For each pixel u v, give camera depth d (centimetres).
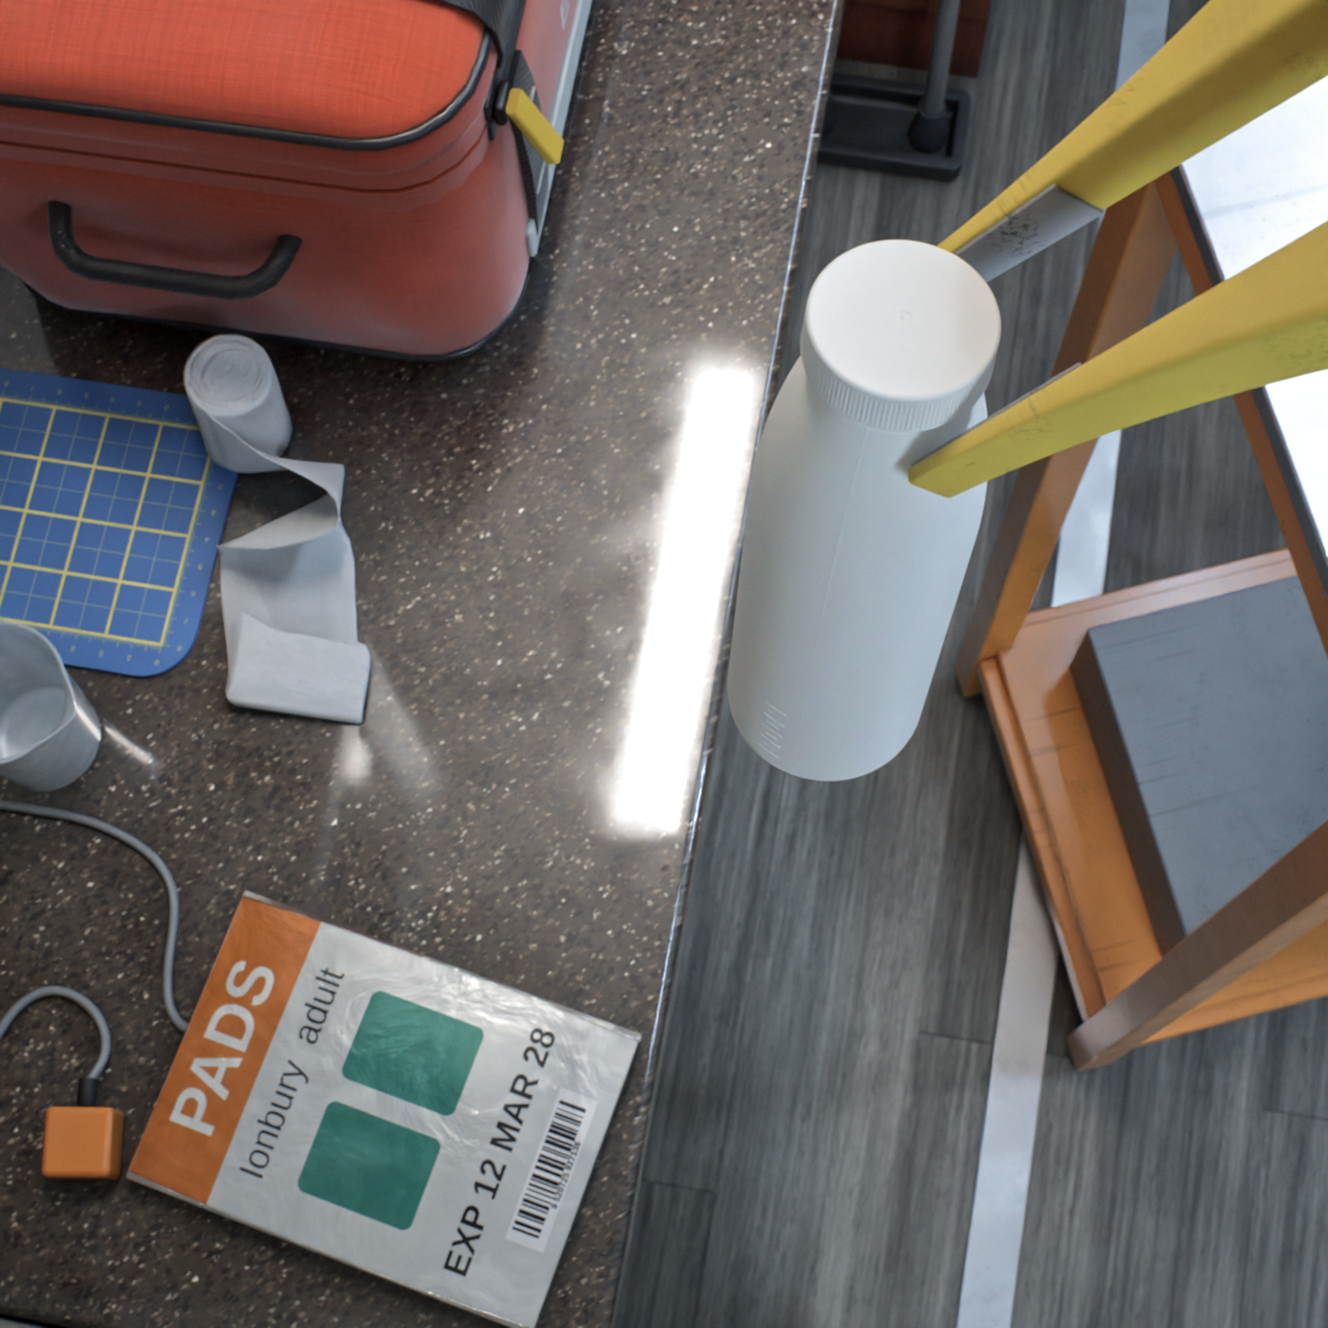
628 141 98.8
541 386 95.1
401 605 92.2
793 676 54.0
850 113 209.5
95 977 87.7
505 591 92.2
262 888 88.6
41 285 92.1
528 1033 85.3
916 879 186.8
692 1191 179.3
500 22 77.2
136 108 76.4
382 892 88.4
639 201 97.8
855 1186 179.0
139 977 87.6
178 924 88.2
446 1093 84.5
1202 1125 179.6
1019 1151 179.3
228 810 89.7
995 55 211.8
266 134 76.1
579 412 94.7
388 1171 83.6
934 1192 178.7
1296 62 40.0
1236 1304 175.1
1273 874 110.7
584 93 99.6
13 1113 86.0
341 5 75.5
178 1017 86.3
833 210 207.0
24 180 82.5
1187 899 160.4
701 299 96.2
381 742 90.4
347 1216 83.2
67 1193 85.0
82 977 87.7
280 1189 83.6
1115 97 42.2
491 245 85.9
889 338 43.8
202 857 89.1
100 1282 83.9
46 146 80.0
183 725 90.8
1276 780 163.0
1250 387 39.9
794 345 202.8
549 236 97.4
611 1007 86.7
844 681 53.3
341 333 92.2
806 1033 183.0
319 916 88.2
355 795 89.7
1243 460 197.8
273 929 86.9
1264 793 162.7
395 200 79.8
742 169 98.2
